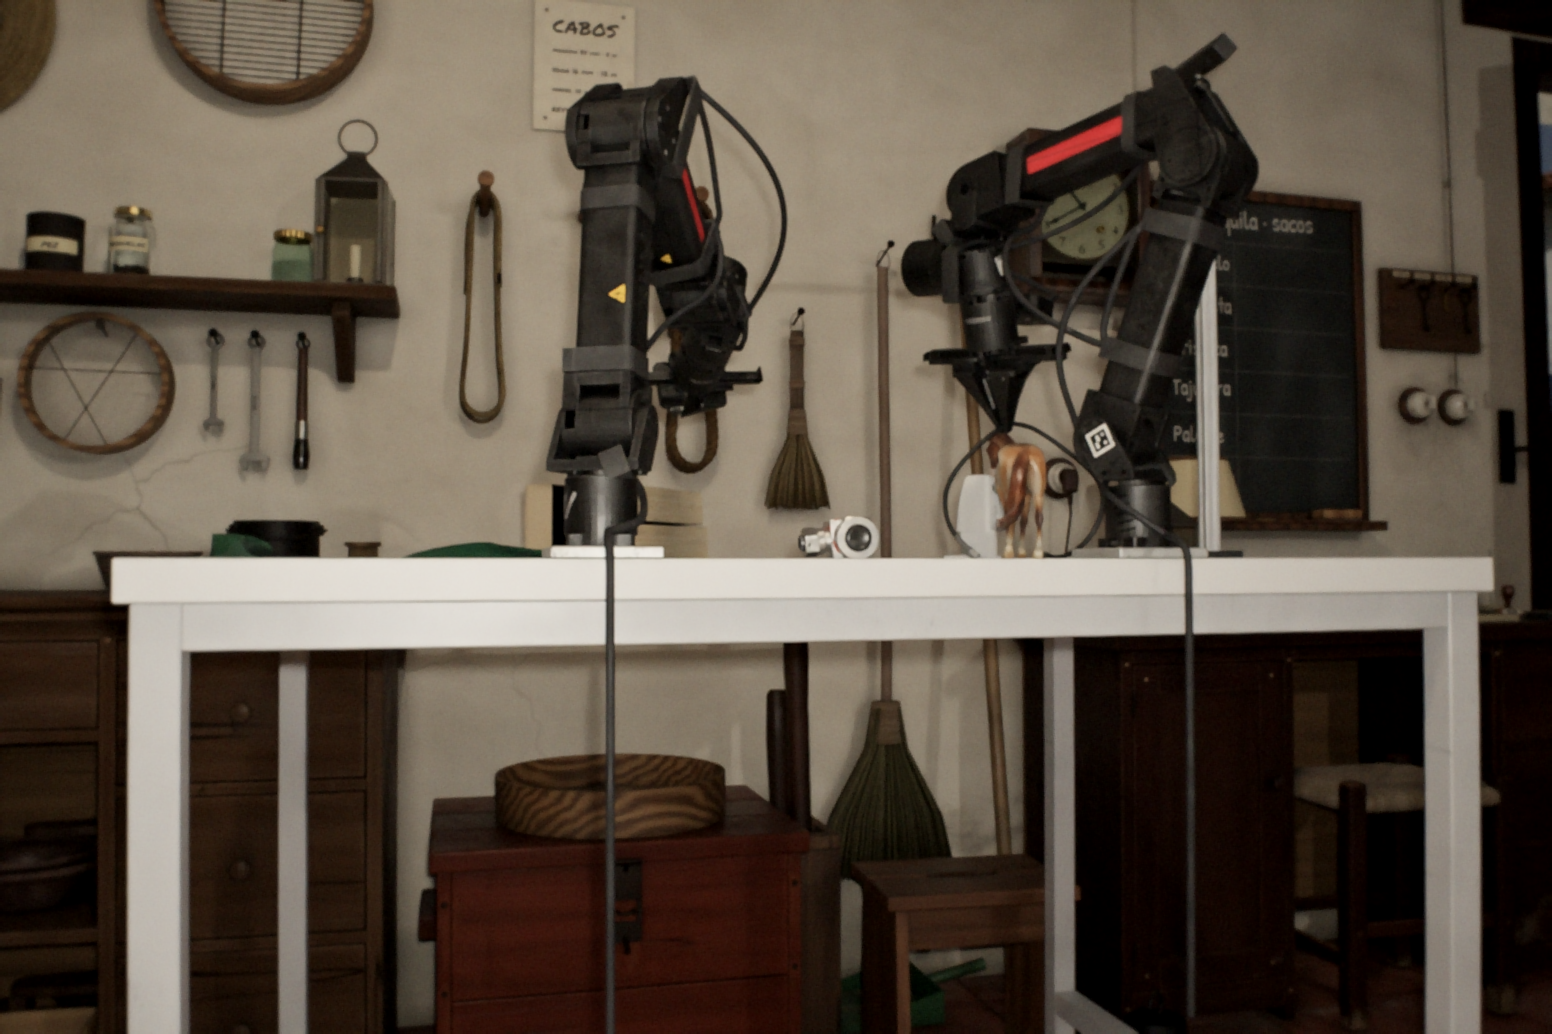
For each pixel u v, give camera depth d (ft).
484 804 7.331
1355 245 9.790
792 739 7.708
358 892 6.156
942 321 8.950
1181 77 3.591
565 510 3.328
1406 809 7.794
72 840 6.602
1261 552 9.557
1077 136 3.882
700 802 6.700
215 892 5.986
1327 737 9.598
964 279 4.206
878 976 7.006
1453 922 3.860
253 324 7.761
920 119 8.968
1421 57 10.139
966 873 7.171
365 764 6.209
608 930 3.048
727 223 8.570
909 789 8.518
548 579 3.143
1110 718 7.771
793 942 6.593
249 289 7.171
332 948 6.114
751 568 3.280
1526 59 10.429
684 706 8.369
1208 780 7.810
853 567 3.352
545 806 6.483
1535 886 8.420
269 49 7.625
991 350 4.305
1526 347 10.300
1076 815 8.181
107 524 7.506
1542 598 10.246
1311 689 9.576
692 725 8.378
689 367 4.571
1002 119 9.138
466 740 8.000
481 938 6.185
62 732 5.839
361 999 6.139
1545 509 10.288
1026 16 9.217
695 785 6.670
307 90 7.731
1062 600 3.545
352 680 6.188
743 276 4.564
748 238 8.604
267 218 7.801
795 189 8.704
